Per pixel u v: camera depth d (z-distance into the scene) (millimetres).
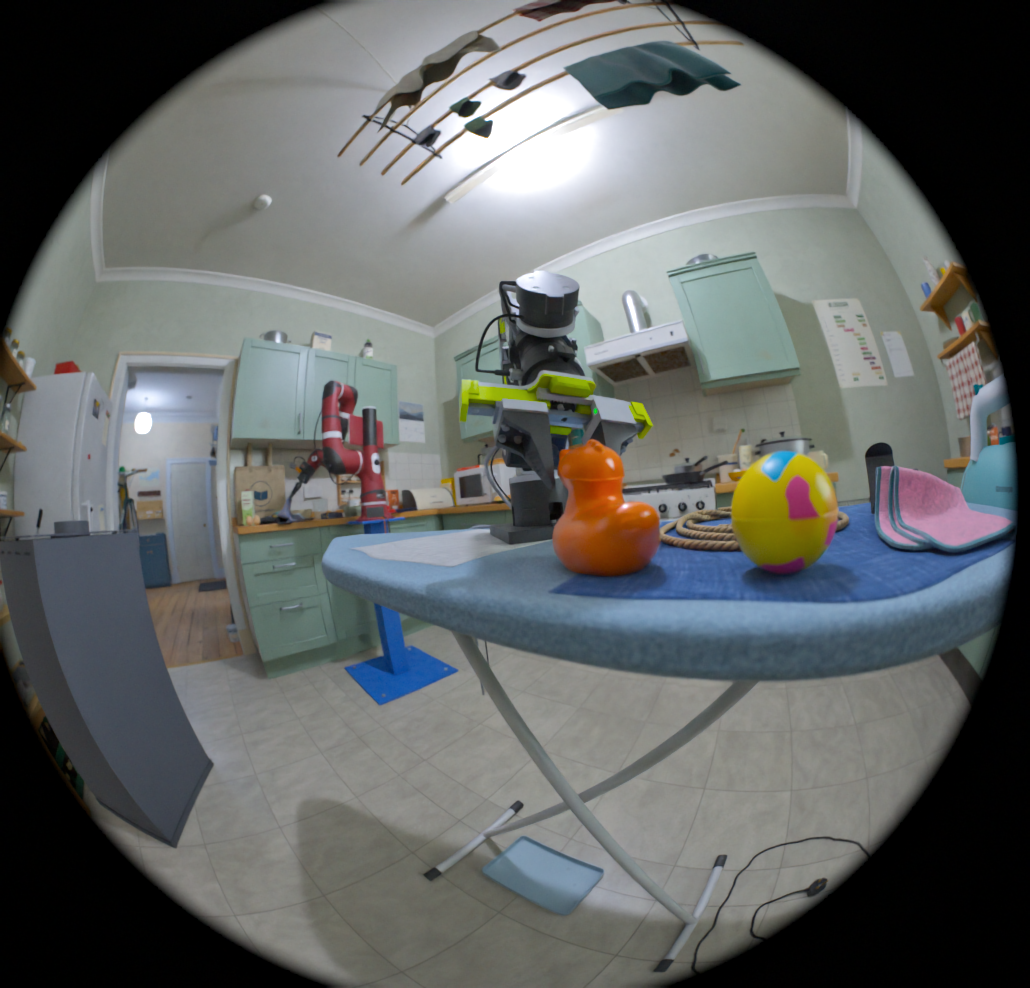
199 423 3818
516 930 191
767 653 79
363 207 1355
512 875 378
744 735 675
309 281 1945
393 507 2488
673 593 136
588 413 281
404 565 293
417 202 1420
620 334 1966
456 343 3019
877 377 819
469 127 604
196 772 431
